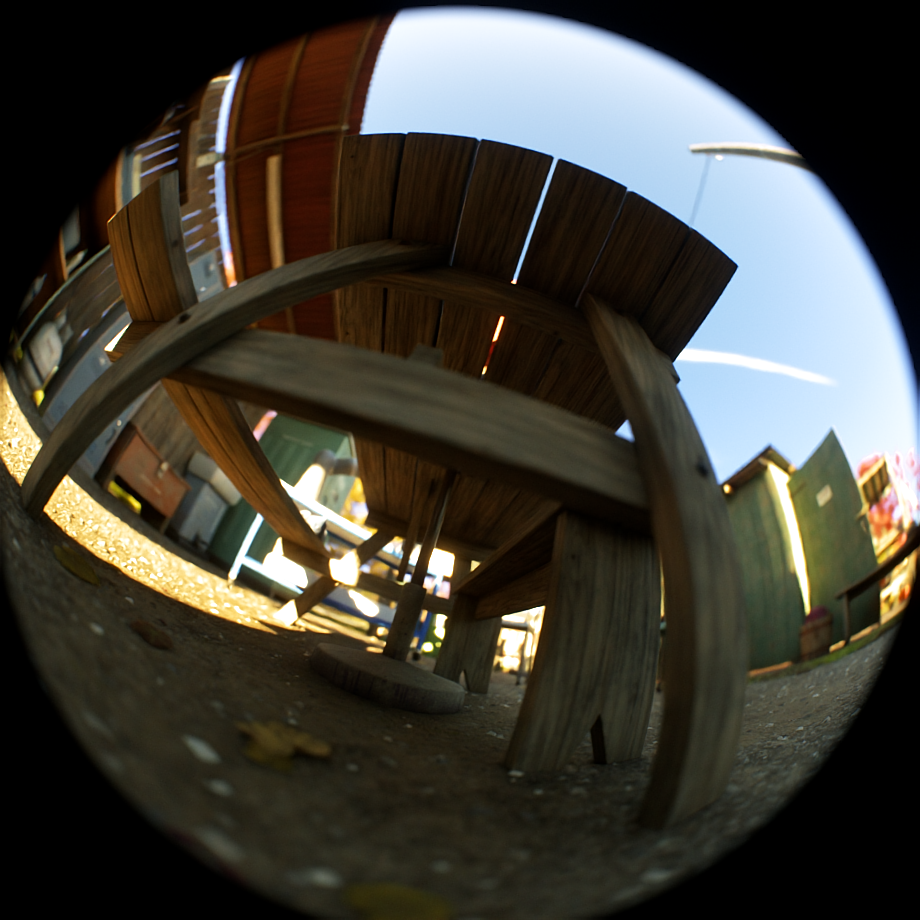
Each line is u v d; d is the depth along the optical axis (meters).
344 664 0.492
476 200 0.342
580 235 0.350
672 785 0.082
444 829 0.098
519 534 0.598
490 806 0.141
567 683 0.304
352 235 0.425
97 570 0.174
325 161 1.160
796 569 1.275
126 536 0.512
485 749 0.310
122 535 0.477
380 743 0.252
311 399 0.237
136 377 0.177
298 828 0.055
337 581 1.303
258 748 0.123
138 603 0.223
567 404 0.664
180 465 1.953
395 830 0.086
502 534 1.349
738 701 0.112
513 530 1.287
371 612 1.798
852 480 0.772
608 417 0.657
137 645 0.133
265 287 0.268
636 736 0.261
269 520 1.101
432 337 0.606
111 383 0.154
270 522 1.127
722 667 0.131
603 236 0.337
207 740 0.093
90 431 0.139
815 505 1.320
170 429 1.721
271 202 1.304
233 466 0.700
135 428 1.052
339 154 1.106
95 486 0.687
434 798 0.146
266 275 0.288
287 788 0.093
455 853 0.068
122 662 0.087
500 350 0.595
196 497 1.923
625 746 0.253
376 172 0.309
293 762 0.134
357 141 0.248
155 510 1.498
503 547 0.684
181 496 1.652
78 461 0.610
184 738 0.075
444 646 1.022
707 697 0.118
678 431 0.259
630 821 0.081
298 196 1.398
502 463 0.245
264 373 0.243
